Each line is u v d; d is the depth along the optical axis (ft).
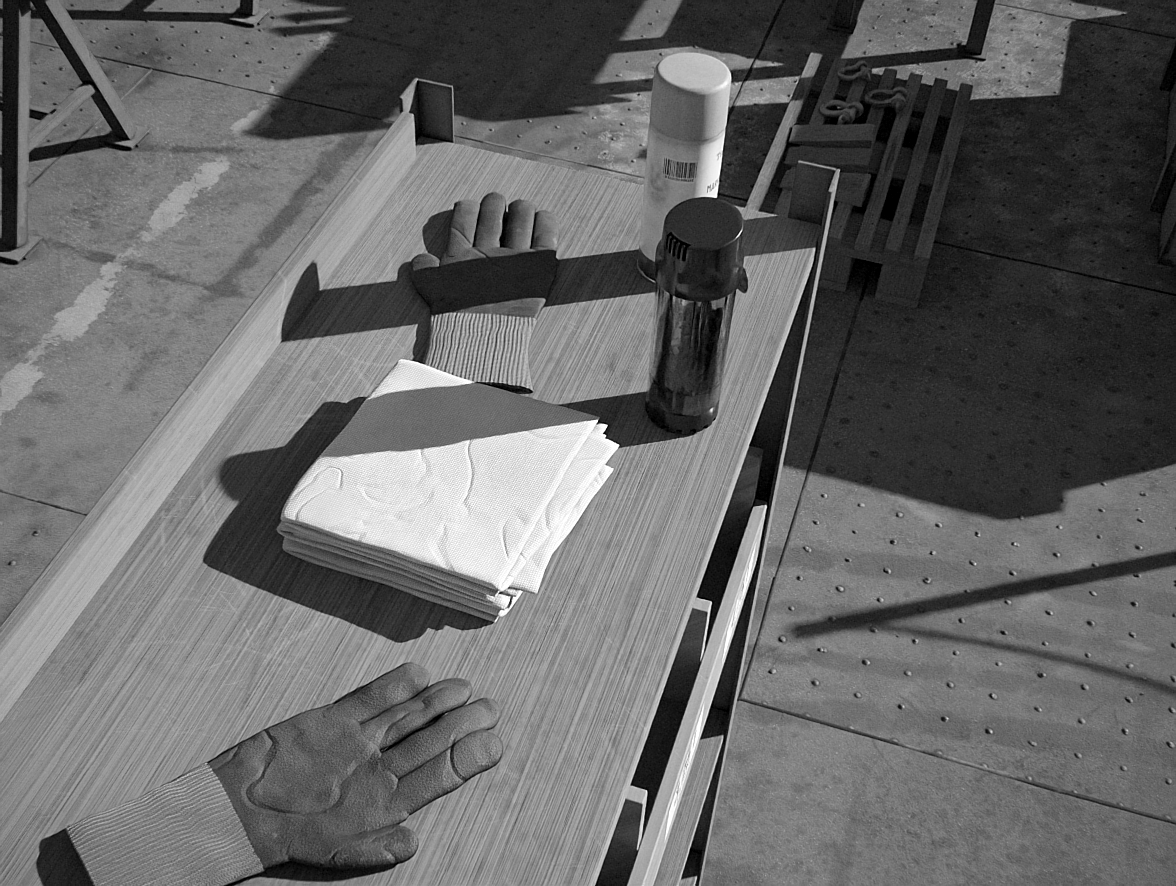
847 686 8.635
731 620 4.954
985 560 9.399
